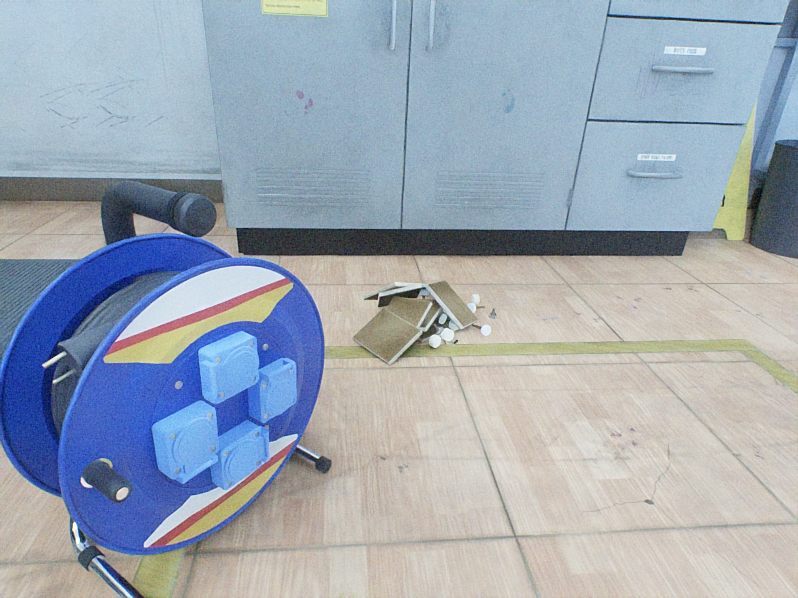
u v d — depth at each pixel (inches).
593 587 23.59
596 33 49.56
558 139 53.91
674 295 53.63
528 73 50.67
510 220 57.58
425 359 40.64
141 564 23.74
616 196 57.40
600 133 54.02
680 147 55.48
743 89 53.25
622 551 25.38
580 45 49.93
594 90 51.97
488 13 47.95
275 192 53.81
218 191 77.89
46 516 26.00
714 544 25.95
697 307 51.19
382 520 26.53
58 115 71.46
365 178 53.98
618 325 47.08
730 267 61.69
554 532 26.25
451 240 60.98
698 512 27.77
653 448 32.24
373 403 35.32
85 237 62.86
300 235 59.03
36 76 69.06
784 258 65.31
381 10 47.06
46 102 70.59
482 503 27.78
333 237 59.50
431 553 24.89
